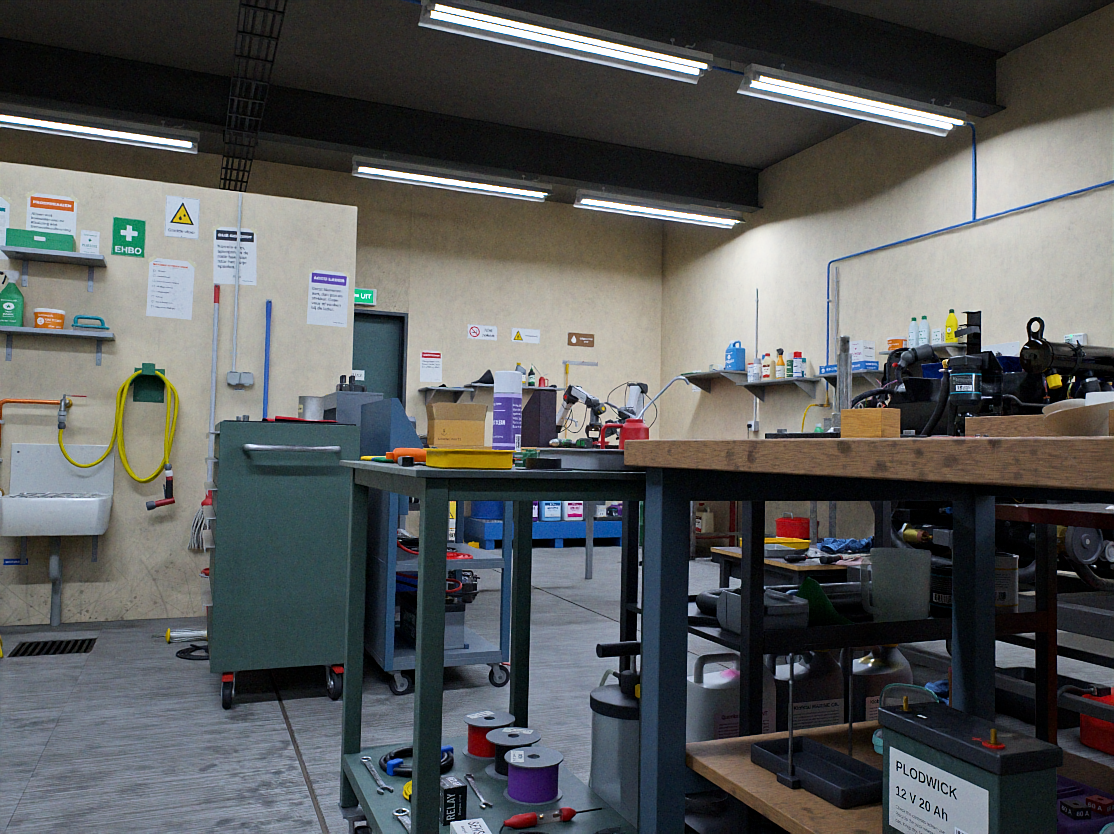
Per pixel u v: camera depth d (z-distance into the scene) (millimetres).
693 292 8754
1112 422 712
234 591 2916
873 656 2140
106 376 4339
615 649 1695
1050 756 890
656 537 1295
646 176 7368
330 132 6369
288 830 2012
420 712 1266
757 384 7430
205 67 5904
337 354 4775
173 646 3803
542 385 8600
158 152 7492
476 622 4481
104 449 4315
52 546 4056
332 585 3039
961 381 2865
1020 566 3172
